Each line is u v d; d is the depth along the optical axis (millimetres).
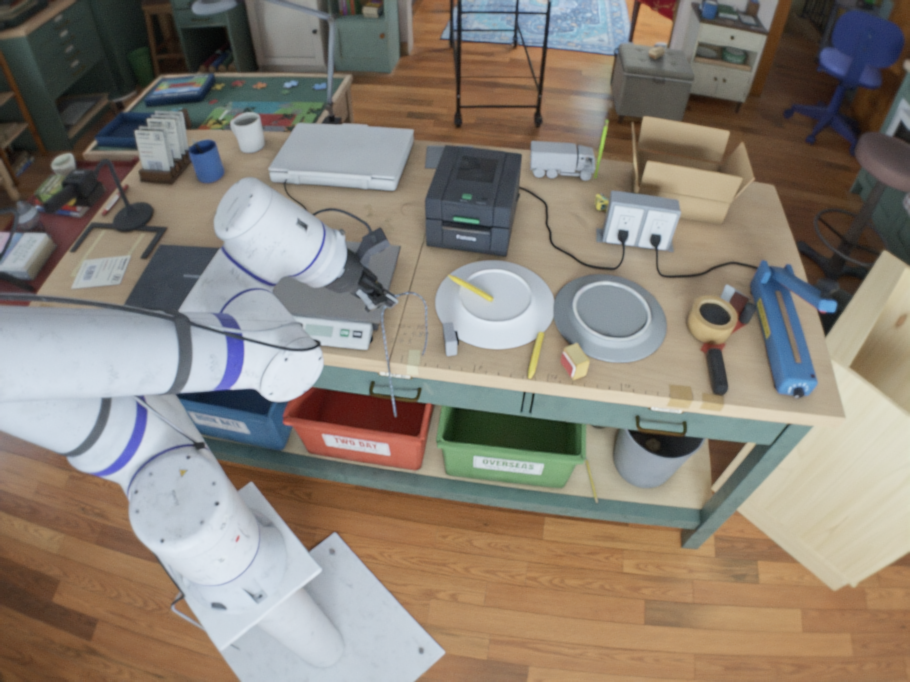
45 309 529
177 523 761
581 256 1436
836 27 2911
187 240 1471
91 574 1758
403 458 1766
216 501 786
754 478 1443
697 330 1259
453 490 1795
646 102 3356
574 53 4168
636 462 1683
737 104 3644
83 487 1962
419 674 1613
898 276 1555
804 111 3586
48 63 3000
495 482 1813
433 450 1882
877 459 1377
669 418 1288
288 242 822
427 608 1752
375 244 940
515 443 1895
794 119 3701
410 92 3731
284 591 977
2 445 2050
